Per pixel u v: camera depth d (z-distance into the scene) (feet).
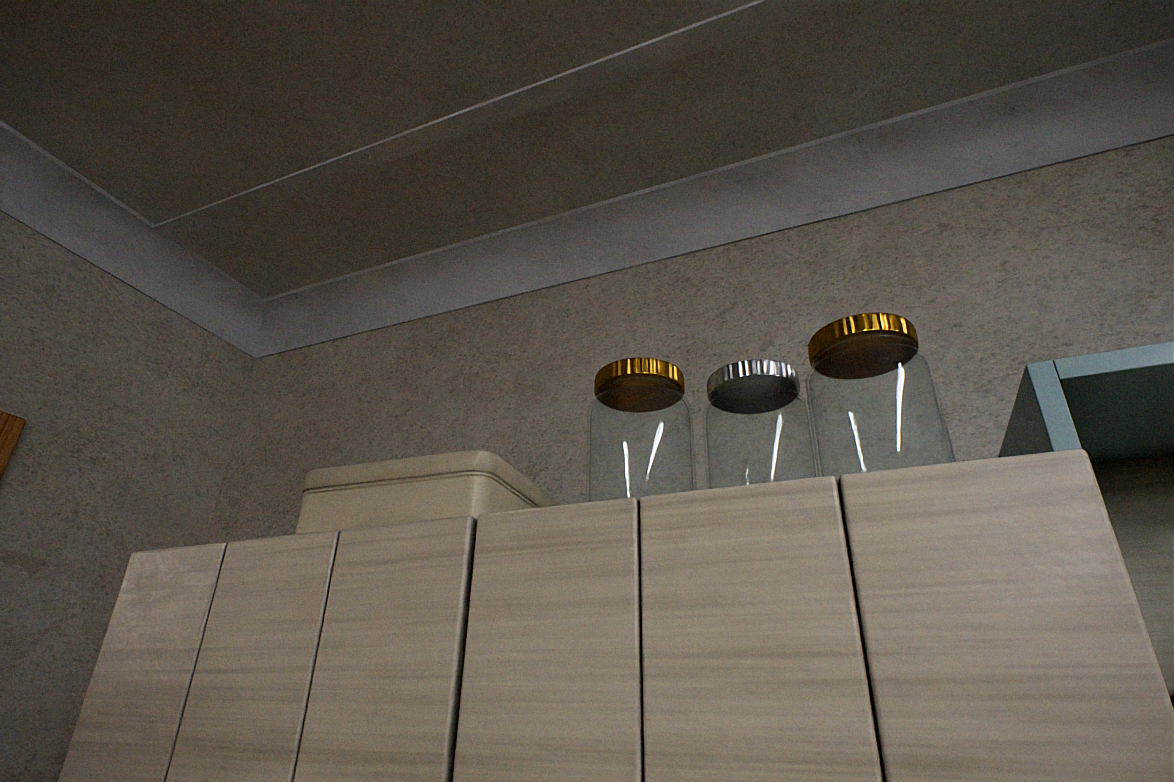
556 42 2.537
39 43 2.596
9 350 3.040
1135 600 0.928
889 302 2.729
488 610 1.321
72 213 3.327
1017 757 0.906
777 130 2.879
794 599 1.103
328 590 1.513
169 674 1.589
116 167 3.170
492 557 1.367
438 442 3.386
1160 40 2.468
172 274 3.771
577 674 1.196
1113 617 0.927
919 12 2.396
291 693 1.426
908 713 0.976
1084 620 0.939
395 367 3.744
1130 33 2.447
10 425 2.951
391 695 1.328
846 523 1.125
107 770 1.542
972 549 1.030
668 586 1.196
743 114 2.809
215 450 3.926
